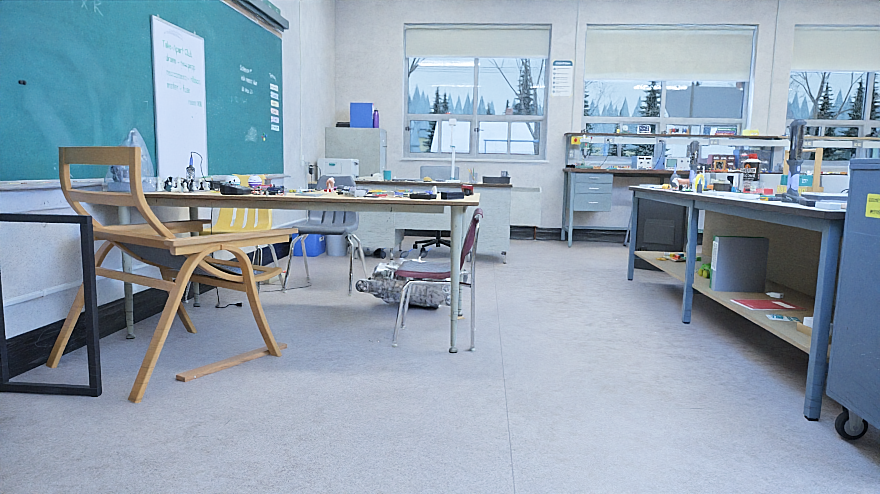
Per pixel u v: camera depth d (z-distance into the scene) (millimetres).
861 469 1800
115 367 2553
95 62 2862
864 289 1851
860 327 1864
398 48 7322
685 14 7025
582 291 4361
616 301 4050
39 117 2514
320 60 6753
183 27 3677
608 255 6247
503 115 7458
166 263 2638
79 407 2132
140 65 3234
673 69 7197
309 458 1797
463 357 2785
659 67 7206
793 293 3234
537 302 3969
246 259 2534
